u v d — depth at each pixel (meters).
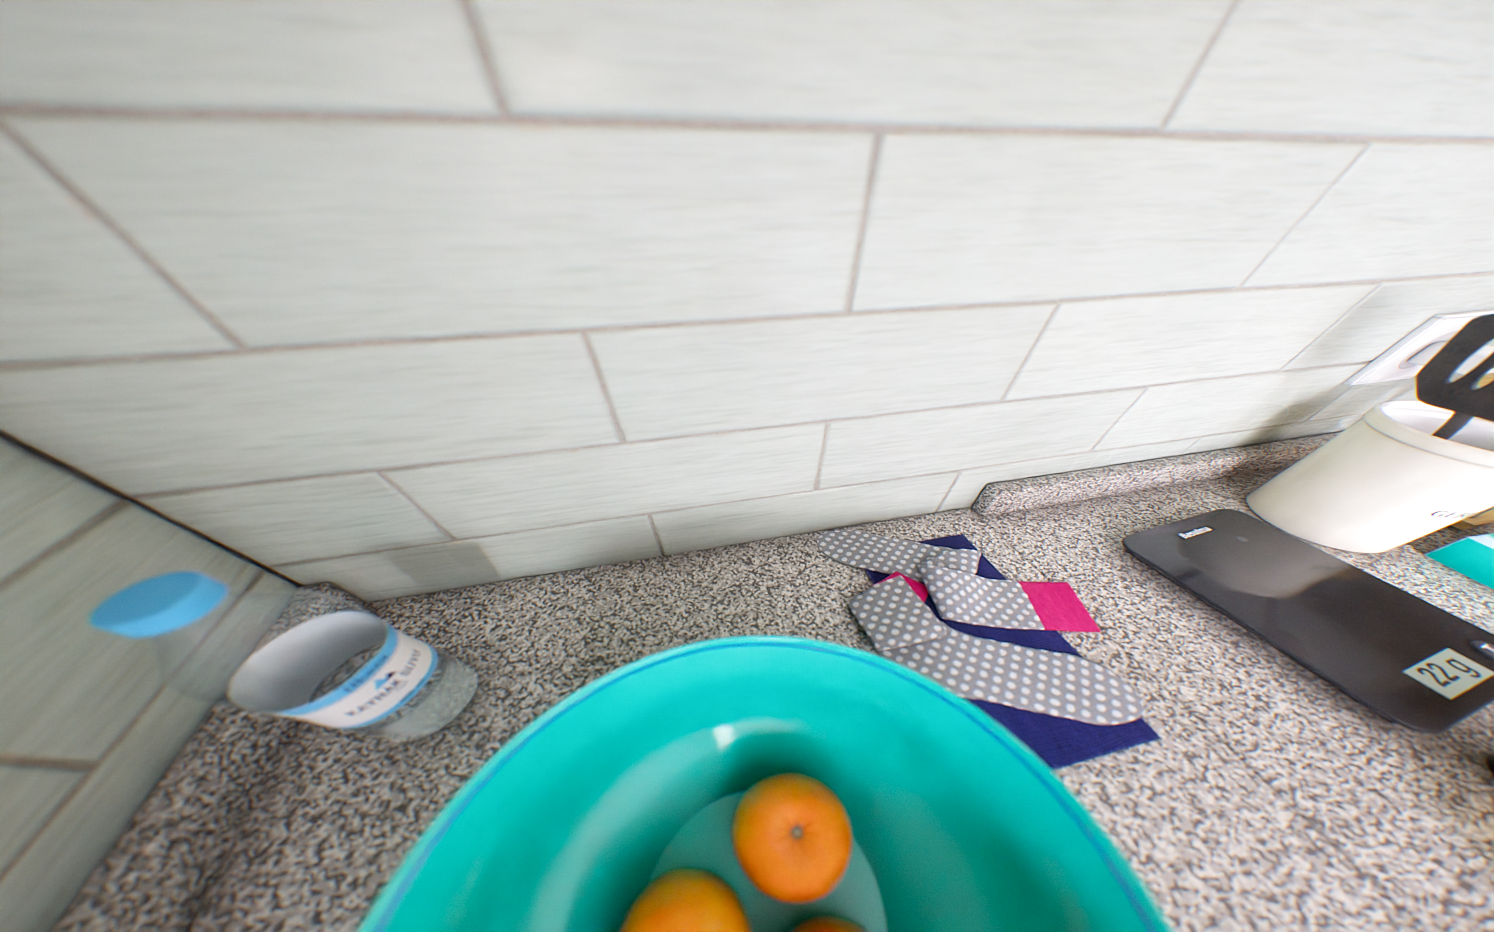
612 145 0.174
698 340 0.252
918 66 0.176
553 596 0.388
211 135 0.149
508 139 0.166
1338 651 0.325
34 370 0.192
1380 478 0.387
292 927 0.219
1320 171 0.254
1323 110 0.226
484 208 0.181
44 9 0.123
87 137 0.144
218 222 0.167
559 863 0.216
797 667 0.254
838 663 0.244
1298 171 0.251
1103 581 0.404
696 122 0.176
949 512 0.484
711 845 0.242
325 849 0.244
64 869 0.198
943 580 0.380
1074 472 0.475
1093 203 0.239
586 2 0.144
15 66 0.130
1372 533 0.412
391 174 0.167
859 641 0.352
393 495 0.294
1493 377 0.420
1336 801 0.264
